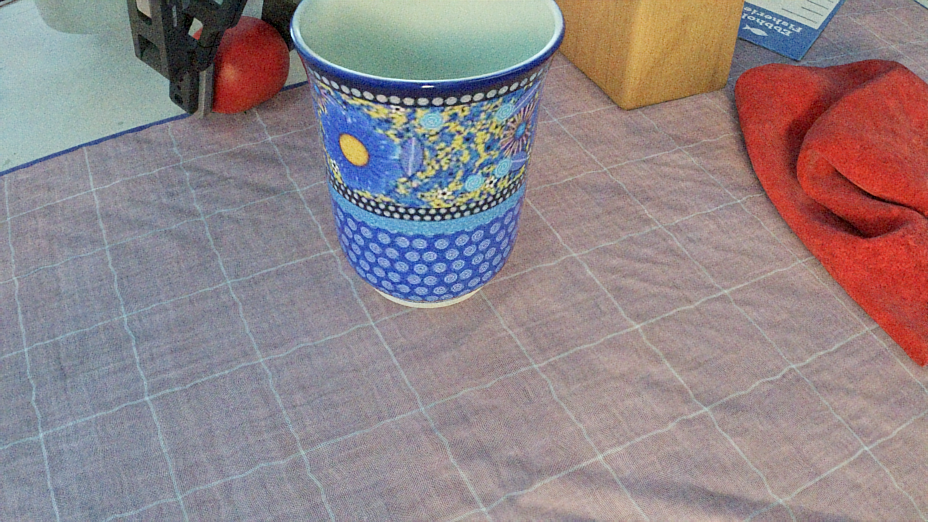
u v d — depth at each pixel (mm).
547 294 368
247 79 418
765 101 439
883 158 398
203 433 310
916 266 365
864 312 368
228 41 414
